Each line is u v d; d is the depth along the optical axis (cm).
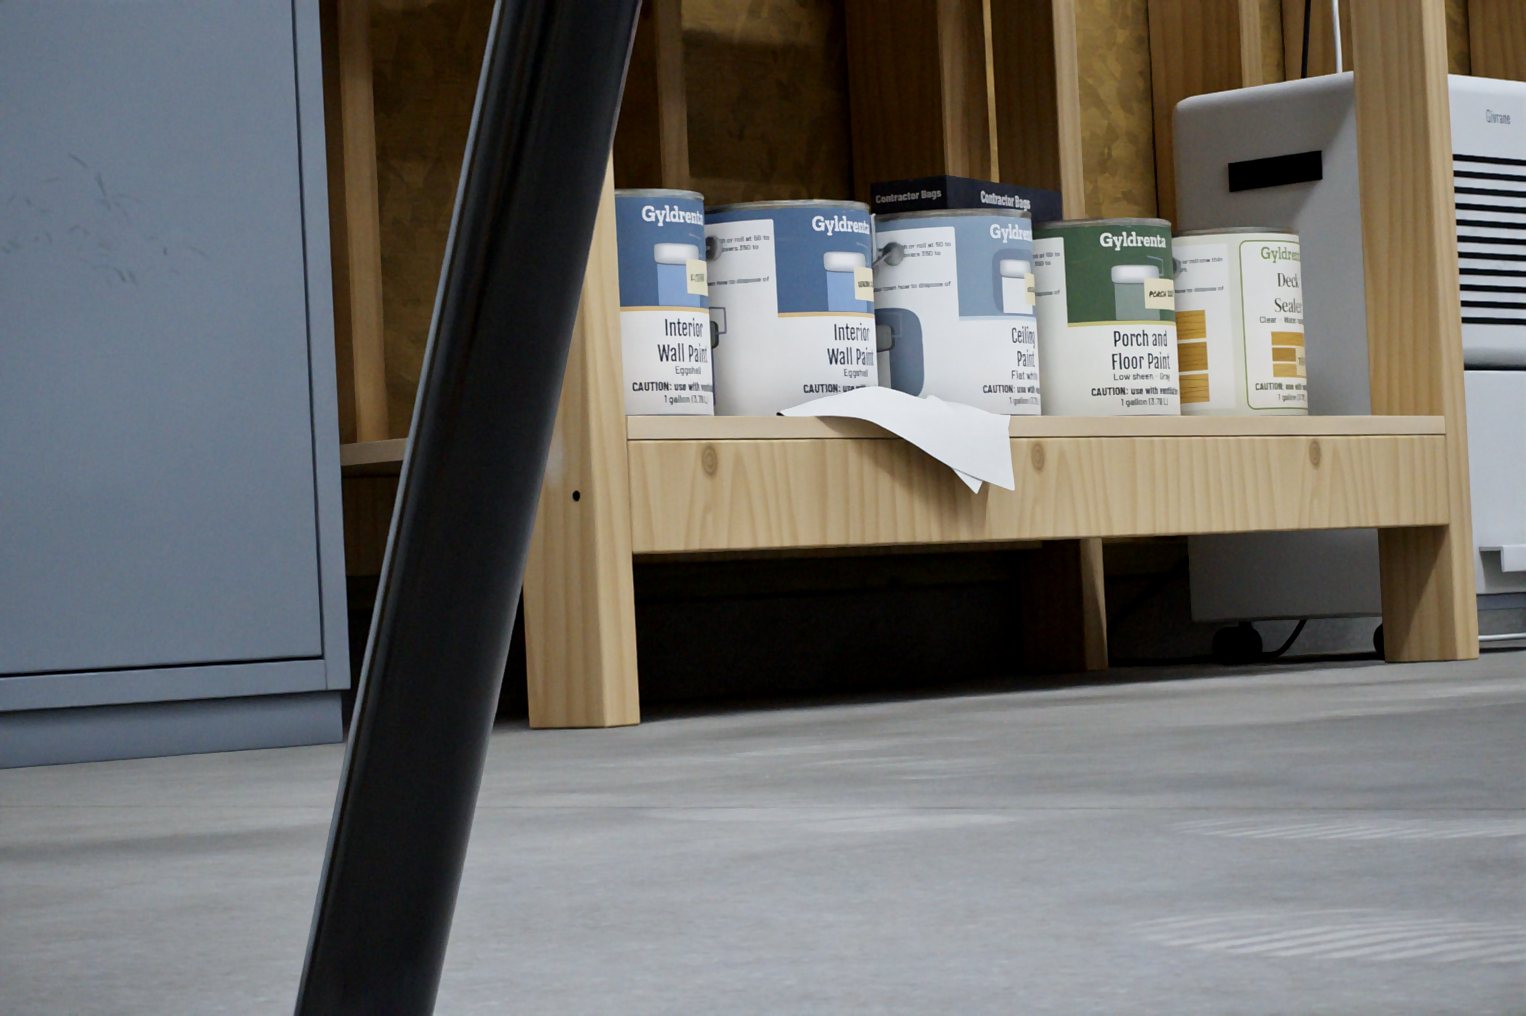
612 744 263.3
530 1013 88.3
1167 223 367.0
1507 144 415.2
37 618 276.5
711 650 389.7
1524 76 508.4
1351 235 403.2
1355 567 403.6
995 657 420.2
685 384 318.5
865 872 128.4
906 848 139.6
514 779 214.8
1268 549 411.3
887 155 424.1
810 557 393.2
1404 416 377.7
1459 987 84.1
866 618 406.0
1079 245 361.7
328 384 296.5
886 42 424.0
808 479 317.8
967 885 120.5
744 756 231.3
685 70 410.6
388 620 69.1
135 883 141.3
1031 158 419.0
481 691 69.4
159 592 284.2
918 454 327.5
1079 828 146.2
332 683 295.2
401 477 69.2
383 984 69.9
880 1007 85.9
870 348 336.7
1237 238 377.3
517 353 68.0
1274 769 183.9
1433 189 383.3
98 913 126.9
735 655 392.0
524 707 371.5
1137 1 465.3
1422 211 384.1
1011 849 136.2
